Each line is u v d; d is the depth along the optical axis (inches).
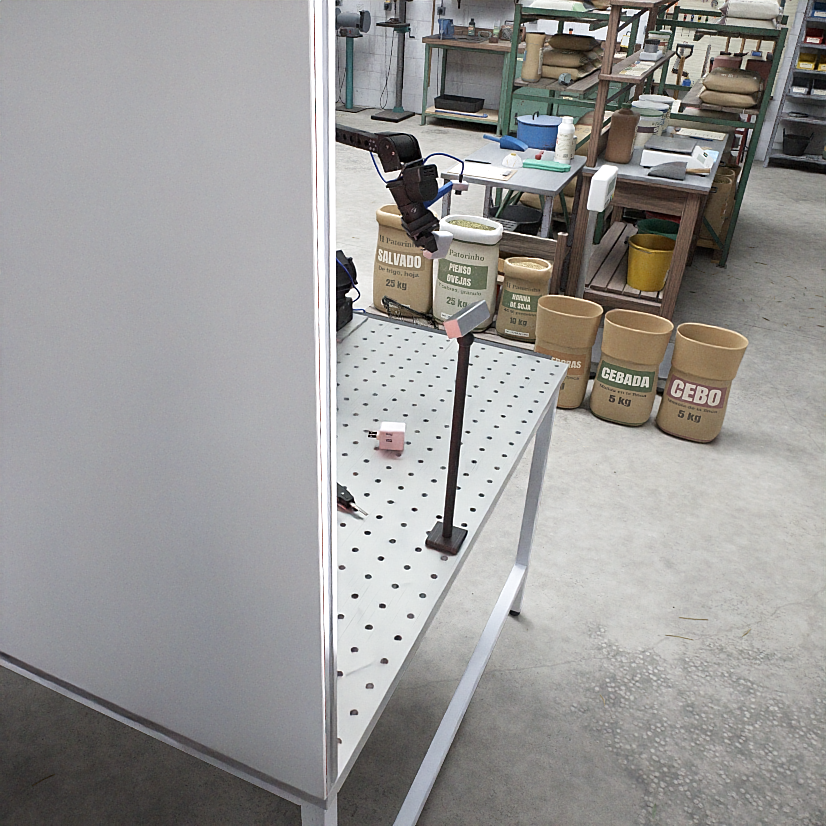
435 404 70.61
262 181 22.62
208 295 25.51
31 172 26.08
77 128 24.41
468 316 45.07
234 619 33.65
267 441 27.63
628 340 126.88
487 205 183.57
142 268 26.12
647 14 307.22
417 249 148.84
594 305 134.18
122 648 38.76
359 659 45.46
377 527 55.64
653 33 170.63
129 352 28.32
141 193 24.62
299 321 24.51
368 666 45.06
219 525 30.98
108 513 33.68
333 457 28.32
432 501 58.51
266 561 30.87
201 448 29.23
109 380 29.50
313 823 40.73
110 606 37.30
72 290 27.98
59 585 38.31
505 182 149.26
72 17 22.56
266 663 34.27
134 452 30.96
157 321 27.01
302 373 25.48
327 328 25.42
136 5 21.55
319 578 30.07
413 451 64.03
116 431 30.78
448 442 65.43
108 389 29.77
